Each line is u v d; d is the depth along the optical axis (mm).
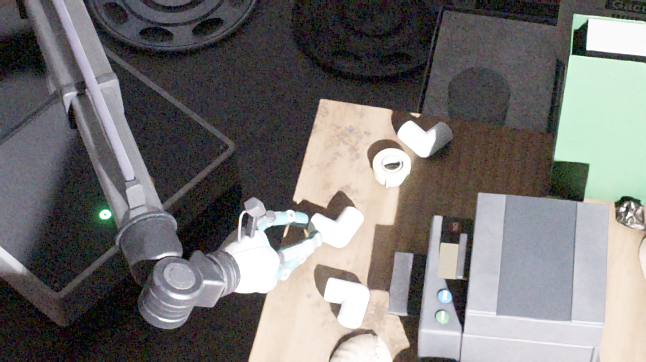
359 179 2354
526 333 2074
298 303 2221
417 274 2190
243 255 2118
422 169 2370
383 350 2156
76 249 3023
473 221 2206
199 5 3713
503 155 2392
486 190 2351
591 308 2053
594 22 2142
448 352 2131
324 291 2235
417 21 3711
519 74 2962
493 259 2092
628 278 2268
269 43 3685
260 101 3581
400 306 2158
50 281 2978
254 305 3259
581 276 2082
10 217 3061
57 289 2969
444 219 2202
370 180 2354
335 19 3704
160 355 3180
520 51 2996
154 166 3148
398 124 2419
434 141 2365
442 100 2917
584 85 2144
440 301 2121
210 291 2079
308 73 3635
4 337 3191
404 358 2175
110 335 3203
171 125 3211
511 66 2973
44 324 3094
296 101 3585
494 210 2140
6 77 3078
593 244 2113
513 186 2358
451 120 2428
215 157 3167
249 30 3706
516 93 2934
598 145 2245
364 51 3651
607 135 2225
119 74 3285
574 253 2104
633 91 2143
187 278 2040
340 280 2212
